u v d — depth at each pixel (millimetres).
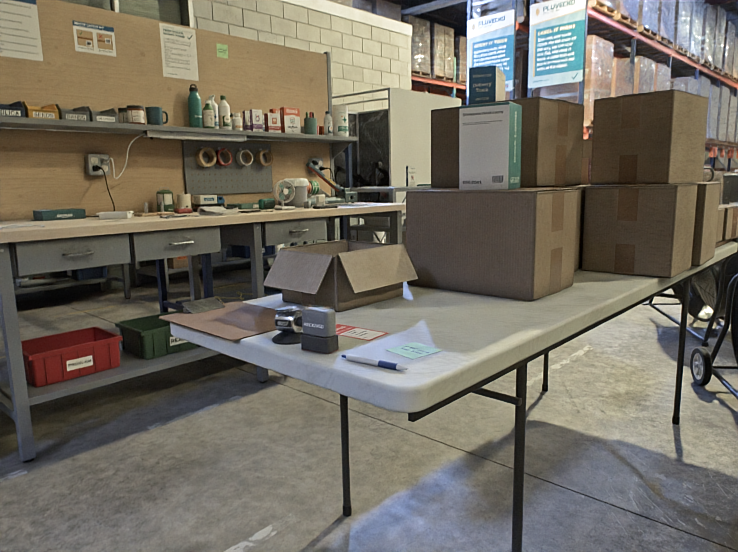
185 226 2522
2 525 1785
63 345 2751
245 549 1644
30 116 2456
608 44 10488
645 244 1755
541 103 1686
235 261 6223
